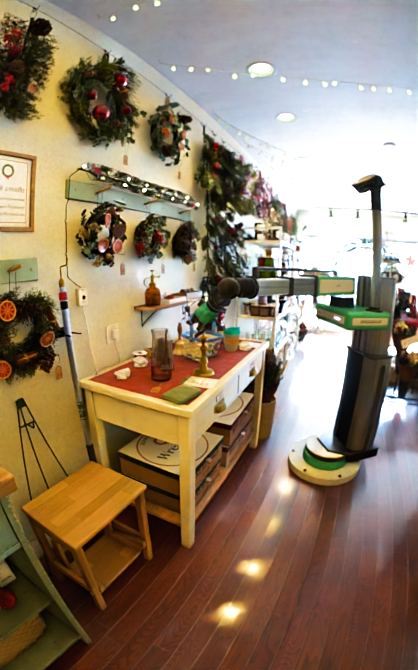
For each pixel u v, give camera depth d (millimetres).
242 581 933
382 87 1164
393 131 1701
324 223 5548
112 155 1199
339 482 1458
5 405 905
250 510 1357
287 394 2753
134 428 1111
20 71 622
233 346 1565
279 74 1306
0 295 820
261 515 1314
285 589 865
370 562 897
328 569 922
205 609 809
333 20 721
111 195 1221
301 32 873
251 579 939
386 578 785
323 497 1384
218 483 1400
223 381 1180
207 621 754
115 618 751
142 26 905
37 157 873
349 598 749
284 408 2475
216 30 947
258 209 3237
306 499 1389
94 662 547
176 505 1189
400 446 1715
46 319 970
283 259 3169
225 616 772
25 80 654
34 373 940
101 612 770
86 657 562
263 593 862
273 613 760
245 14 804
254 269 1059
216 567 1017
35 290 982
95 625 707
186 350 1441
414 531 984
